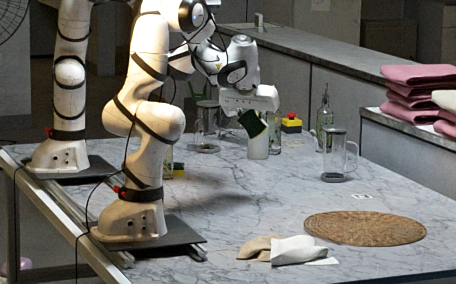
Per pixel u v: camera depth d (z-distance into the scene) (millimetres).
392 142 4721
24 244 6075
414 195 4241
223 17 9410
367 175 4505
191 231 3655
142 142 3535
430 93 4657
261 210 4024
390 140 4733
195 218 3921
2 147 4846
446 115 4440
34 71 11082
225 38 7247
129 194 3570
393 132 4709
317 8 8999
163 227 3619
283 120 5200
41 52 11821
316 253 3507
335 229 3789
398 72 4659
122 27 10903
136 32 3529
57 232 6281
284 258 3469
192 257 3531
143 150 3531
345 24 9119
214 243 3665
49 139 4365
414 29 9656
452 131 4346
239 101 4097
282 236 3746
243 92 4072
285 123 5183
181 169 4460
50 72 11044
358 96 5849
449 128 4376
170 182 4358
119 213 3557
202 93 9473
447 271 3463
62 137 4330
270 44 6665
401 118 4675
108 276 3417
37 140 8344
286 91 6553
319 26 9038
